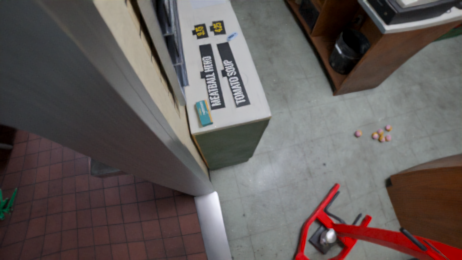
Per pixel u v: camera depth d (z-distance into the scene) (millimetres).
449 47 2211
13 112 165
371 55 1325
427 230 1258
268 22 2278
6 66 121
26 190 1585
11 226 1479
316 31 1973
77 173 1653
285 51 2116
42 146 1743
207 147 1069
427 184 1194
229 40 1014
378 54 1328
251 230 1509
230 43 1011
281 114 1855
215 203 1583
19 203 1544
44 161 1687
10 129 1813
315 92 1938
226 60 966
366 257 1387
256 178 1656
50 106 172
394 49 1299
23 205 1537
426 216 1242
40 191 1582
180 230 1508
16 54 114
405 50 1343
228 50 988
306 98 1914
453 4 1038
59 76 142
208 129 850
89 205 1554
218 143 1048
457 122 1821
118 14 240
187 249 1454
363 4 1179
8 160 1690
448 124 1813
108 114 218
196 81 931
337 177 1643
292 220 1529
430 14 1062
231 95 904
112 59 183
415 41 1252
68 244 1427
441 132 1779
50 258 1390
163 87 502
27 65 123
